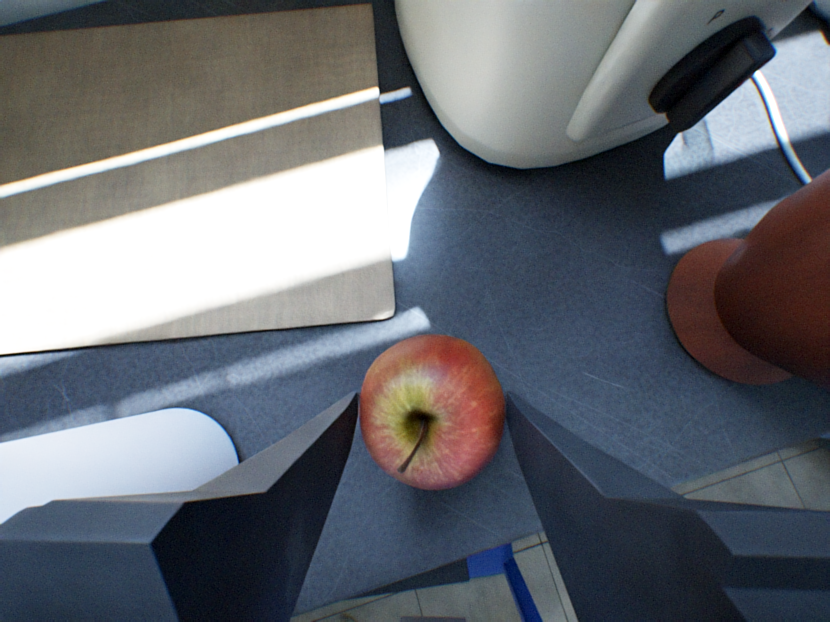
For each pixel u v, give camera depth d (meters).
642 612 0.054
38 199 0.180
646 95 0.132
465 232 0.178
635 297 0.170
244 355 0.167
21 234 0.176
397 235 0.179
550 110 0.140
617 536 0.059
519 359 0.165
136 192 0.181
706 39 0.110
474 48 0.133
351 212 0.177
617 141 0.171
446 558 0.148
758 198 0.180
